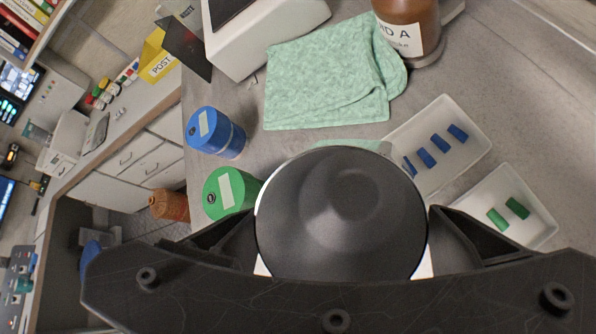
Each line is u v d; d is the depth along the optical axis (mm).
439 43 292
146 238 1445
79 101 1381
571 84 167
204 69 561
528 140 184
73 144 1162
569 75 166
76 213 1547
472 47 286
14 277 711
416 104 292
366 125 315
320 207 150
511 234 144
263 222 97
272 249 93
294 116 368
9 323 525
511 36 242
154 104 963
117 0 1117
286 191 122
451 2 313
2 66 869
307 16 445
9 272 720
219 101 507
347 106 335
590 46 131
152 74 1032
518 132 196
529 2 194
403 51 296
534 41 203
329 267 100
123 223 1662
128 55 1328
